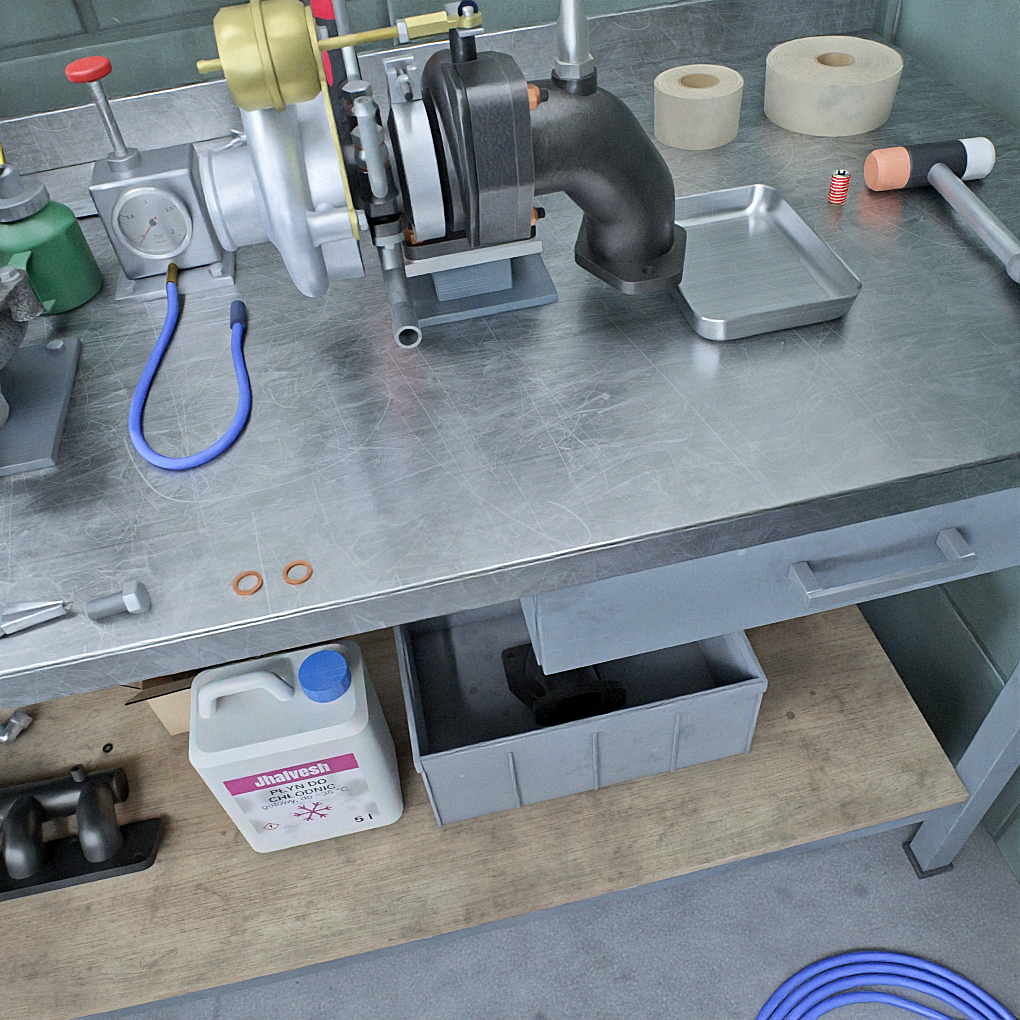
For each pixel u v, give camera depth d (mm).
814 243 698
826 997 1132
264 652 536
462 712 1188
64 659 505
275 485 588
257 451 613
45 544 569
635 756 1060
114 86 950
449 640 1270
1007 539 673
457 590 532
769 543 614
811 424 584
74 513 586
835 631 1229
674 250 649
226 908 1038
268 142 505
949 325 643
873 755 1100
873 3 1019
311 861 1070
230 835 1101
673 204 626
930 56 1024
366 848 1075
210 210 553
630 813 1077
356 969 1206
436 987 1182
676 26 995
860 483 544
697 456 573
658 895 1240
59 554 562
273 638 528
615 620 641
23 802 1086
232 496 584
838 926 1190
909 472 547
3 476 618
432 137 554
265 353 691
